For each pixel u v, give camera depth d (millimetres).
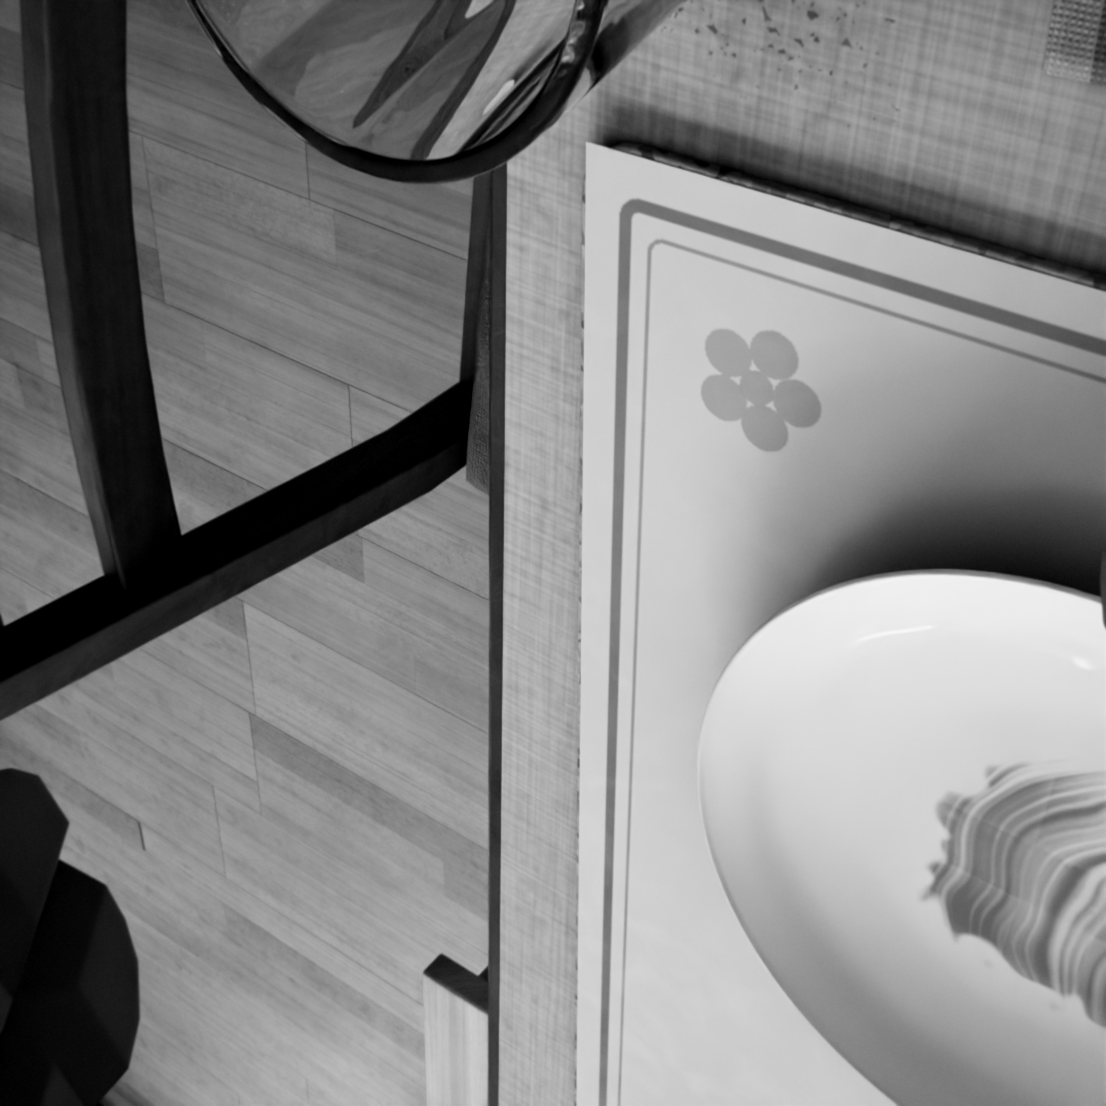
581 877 517
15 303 1953
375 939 2202
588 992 548
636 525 424
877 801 413
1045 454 341
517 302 415
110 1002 82
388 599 1801
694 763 457
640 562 430
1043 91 308
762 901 443
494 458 451
